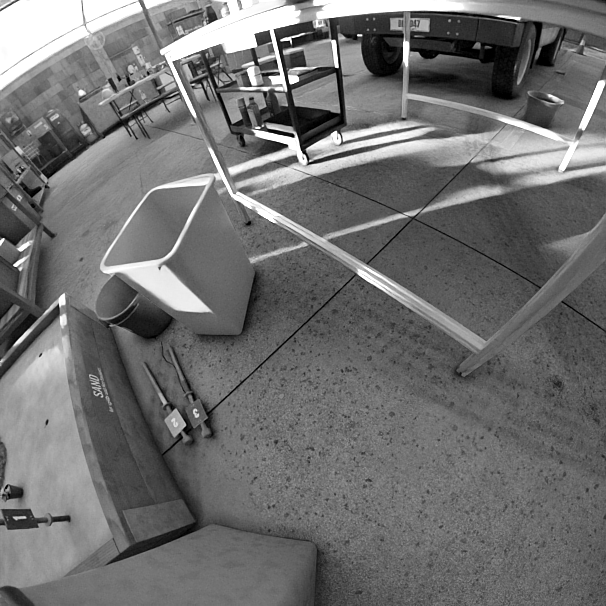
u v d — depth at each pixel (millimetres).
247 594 296
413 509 564
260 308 1038
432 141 1519
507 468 553
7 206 1909
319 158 1625
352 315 935
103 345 974
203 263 710
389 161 1455
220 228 810
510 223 1014
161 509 559
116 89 3022
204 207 706
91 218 2022
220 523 628
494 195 1132
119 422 711
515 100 1804
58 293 1481
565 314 736
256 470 705
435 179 1281
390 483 616
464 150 1403
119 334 1128
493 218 1051
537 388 643
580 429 535
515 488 517
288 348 915
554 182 1108
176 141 2620
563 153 1244
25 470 553
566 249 873
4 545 403
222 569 368
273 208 1399
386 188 1308
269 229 1302
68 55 3379
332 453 695
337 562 524
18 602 116
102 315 911
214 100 3501
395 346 836
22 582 340
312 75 1261
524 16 137
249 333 983
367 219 1199
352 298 975
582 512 412
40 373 771
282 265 1143
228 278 873
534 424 592
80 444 585
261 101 2800
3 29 1696
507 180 1179
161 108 4491
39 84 3321
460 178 1251
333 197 1347
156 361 997
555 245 897
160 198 829
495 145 1390
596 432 511
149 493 579
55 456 571
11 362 836
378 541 536
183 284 659
